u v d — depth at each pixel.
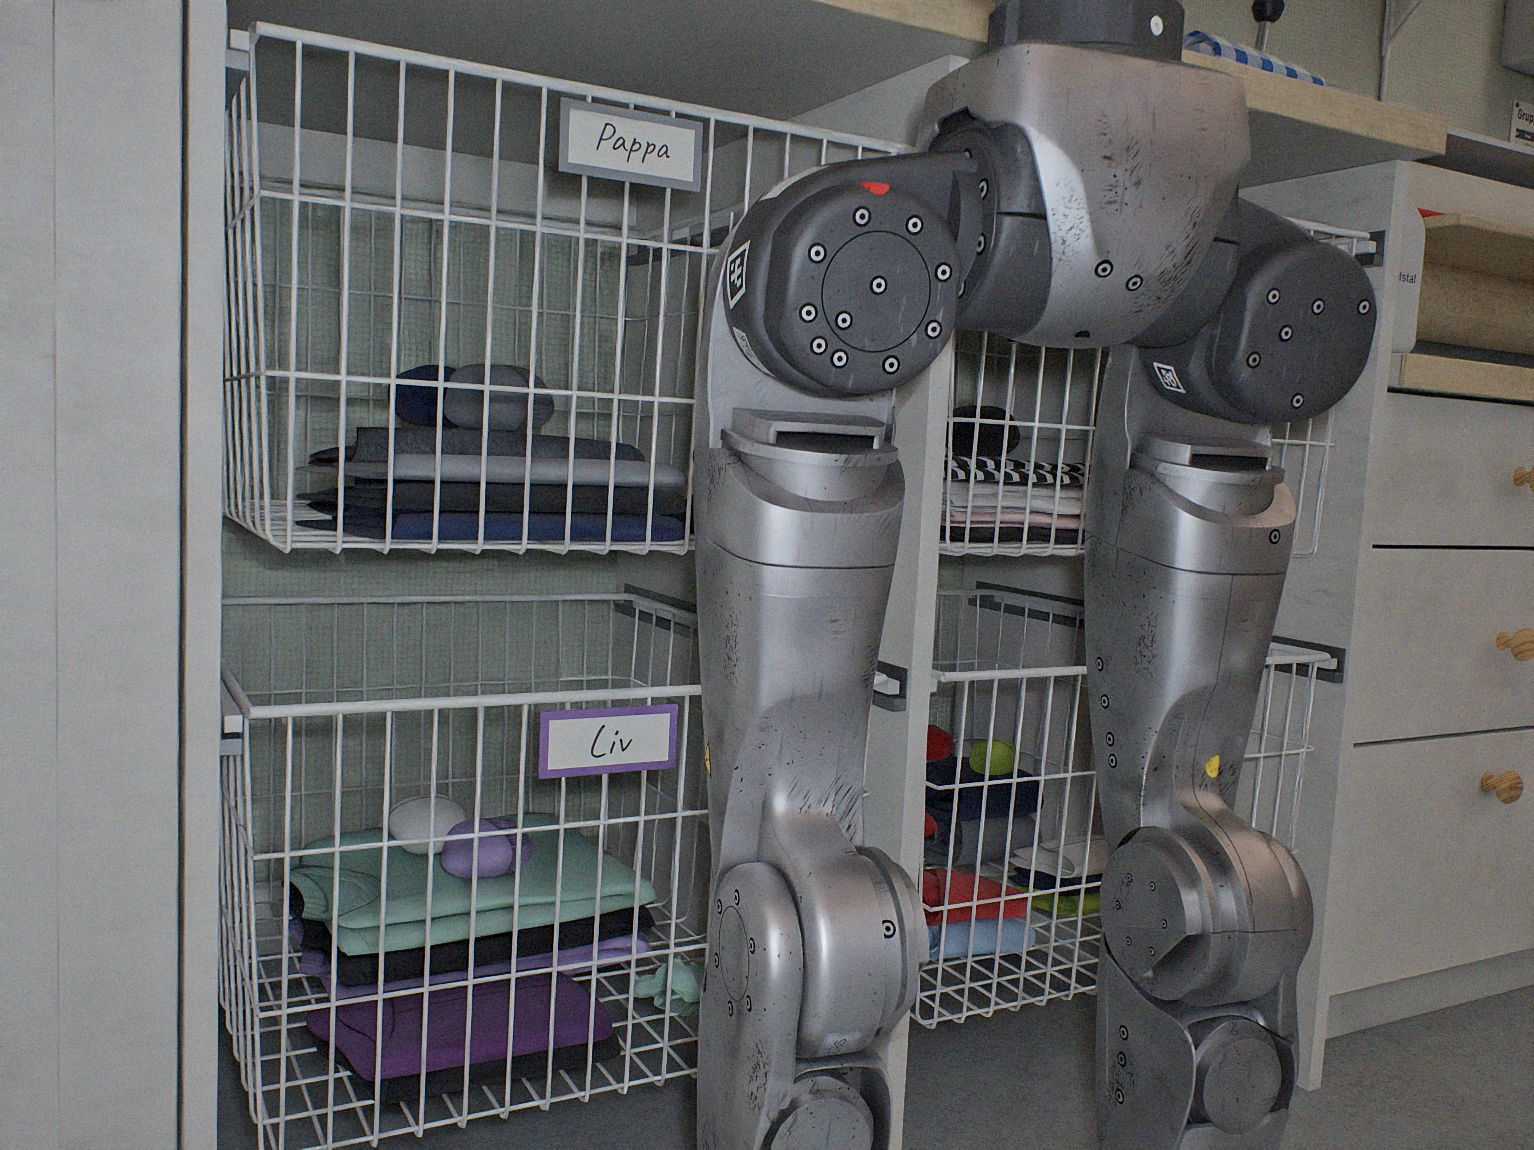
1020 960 1.522
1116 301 0.577
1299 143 1.114
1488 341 1.588
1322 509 1.217
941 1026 1.336
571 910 1.076
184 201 0.714
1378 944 1.279
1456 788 1.312
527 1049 0.895
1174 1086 0.665
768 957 0.561
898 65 0.948
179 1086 0.768
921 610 0.953
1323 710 1.217
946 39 0.883
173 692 0.724
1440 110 2.064
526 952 1.055
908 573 0.959
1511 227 1.301
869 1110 0.602
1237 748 0.711
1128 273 0.567
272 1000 1.019
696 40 0.913
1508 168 1.640
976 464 1.232
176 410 0.709
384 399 1.235
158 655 0.719
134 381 0.698
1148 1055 0.685
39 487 0.689
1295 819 1.198
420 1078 0.871
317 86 1.088
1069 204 0.552
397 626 1.360
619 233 1.335
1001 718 1.636
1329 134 1.079
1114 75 0.552
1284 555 0.679
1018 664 1.606
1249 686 0.688
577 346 0.816
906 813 0.967
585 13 0.867
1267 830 1.274
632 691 0.852
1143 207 0.561
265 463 0.750
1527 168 1.636
